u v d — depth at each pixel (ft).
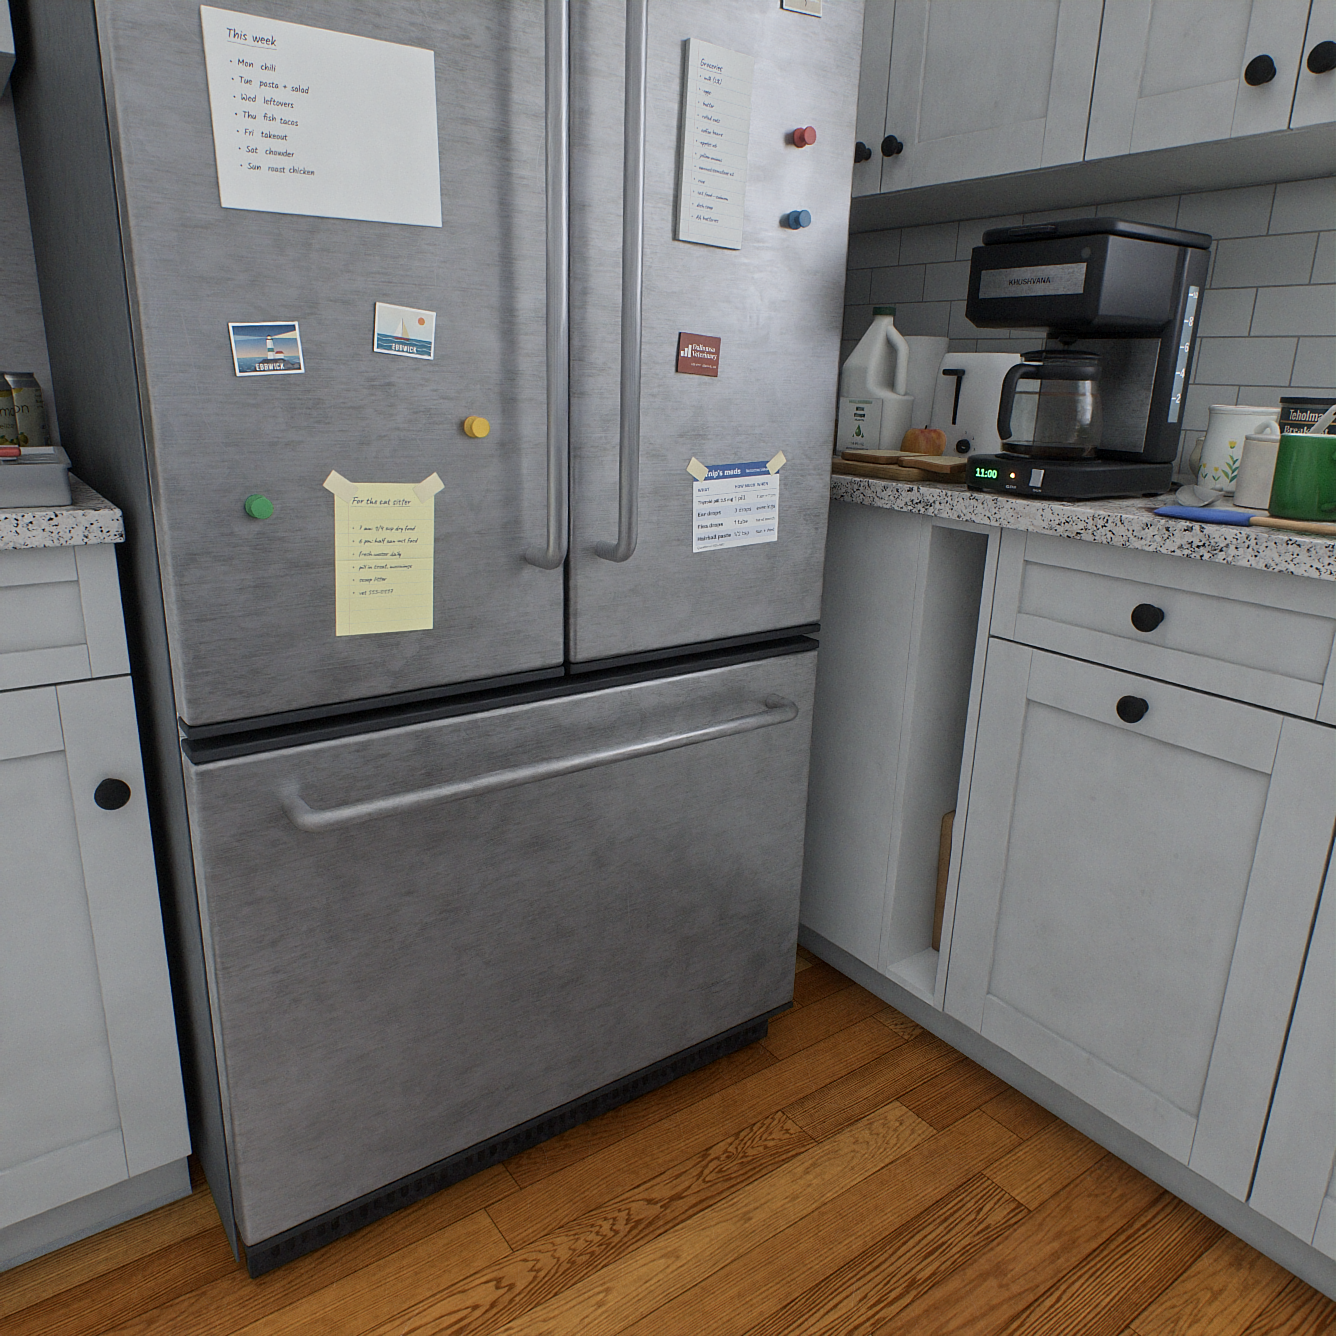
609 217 3.504
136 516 3.282
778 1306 3.898
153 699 3.552
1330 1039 3.625
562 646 3.828
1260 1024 3.822
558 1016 4.269
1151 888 4.132
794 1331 3.798
